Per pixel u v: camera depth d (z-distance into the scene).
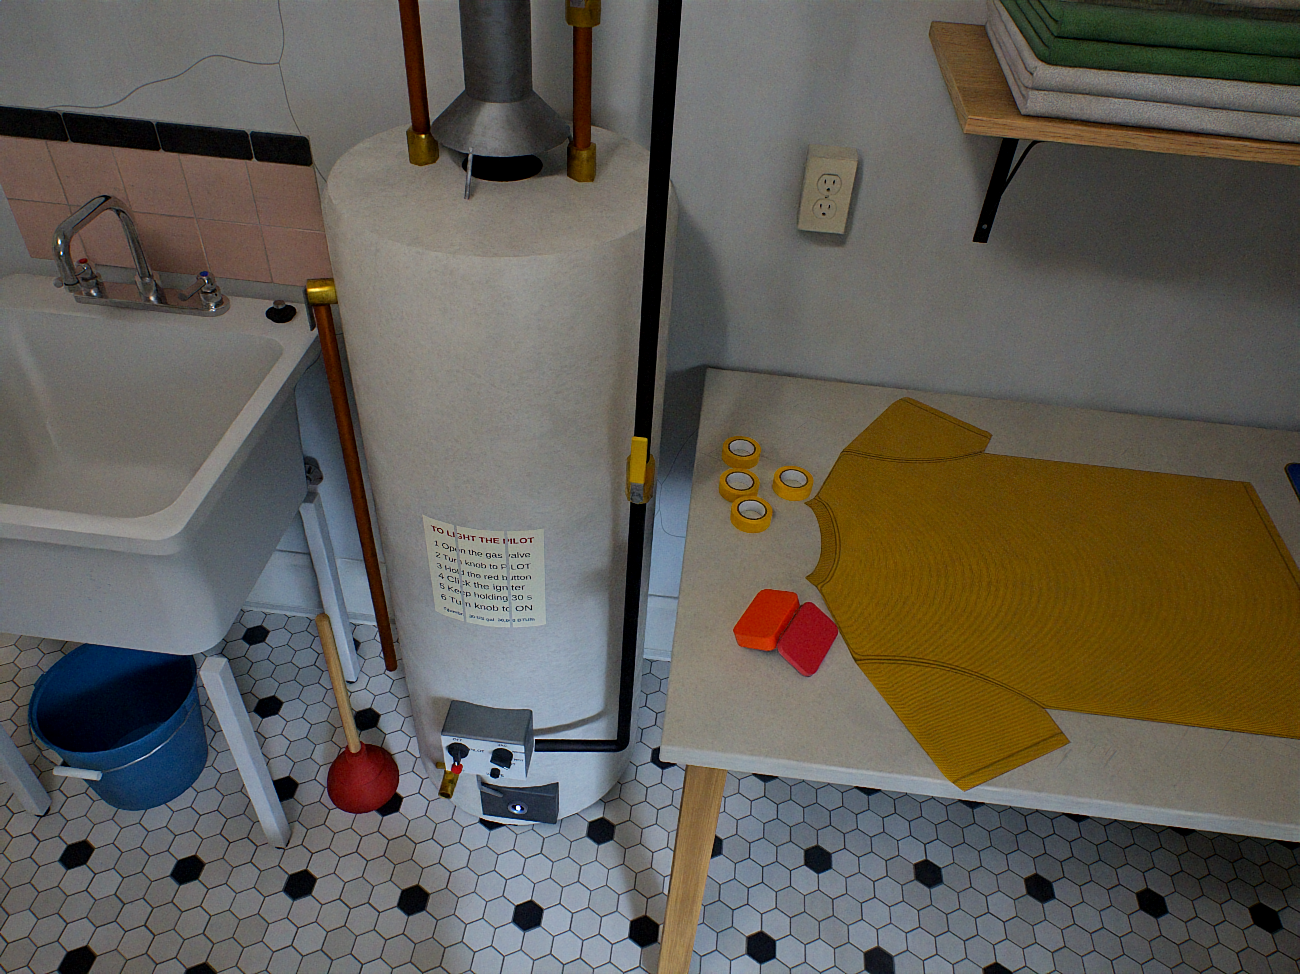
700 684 1.170
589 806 1.923
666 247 1.196
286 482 1.619
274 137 1.504
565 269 1.085
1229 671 1.227
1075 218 1.461
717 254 1.564
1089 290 1.535
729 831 1.900
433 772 1.846
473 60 1.097
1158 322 1.558
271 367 1.606
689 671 1.184
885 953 1.738
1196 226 1.449
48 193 1.615
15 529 1.234
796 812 1.939
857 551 1.353
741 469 1.449
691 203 1.512
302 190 1.561
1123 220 1.455
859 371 1.680
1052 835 1.933
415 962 1.681
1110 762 1.120
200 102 1.491
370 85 1.445
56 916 1.705
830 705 1.158
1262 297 1.511
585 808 1.919
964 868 1.870
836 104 1.390
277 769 1.945
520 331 1.115
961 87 1.103
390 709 2.068
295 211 1.587
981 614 1.276
